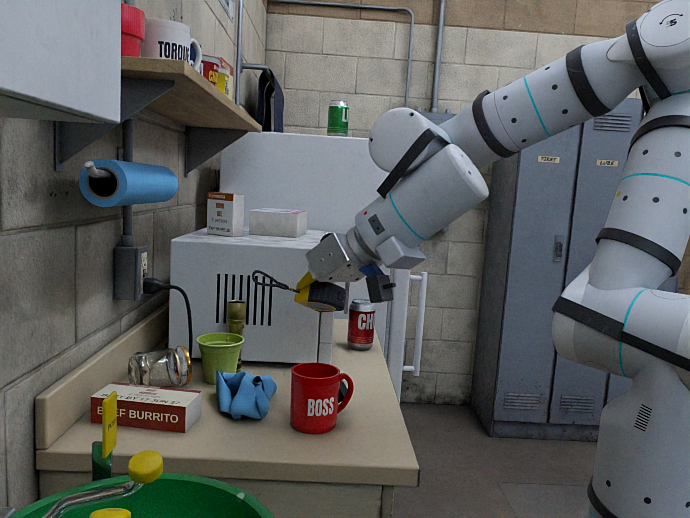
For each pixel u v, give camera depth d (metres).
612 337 0.695
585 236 2.870
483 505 2.361
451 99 3.201
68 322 0.894
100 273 1.009
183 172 1.539
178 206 1.519
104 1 0.599
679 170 0.736
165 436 0.870
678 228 0.725
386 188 0.846
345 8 3.118
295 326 1.208
